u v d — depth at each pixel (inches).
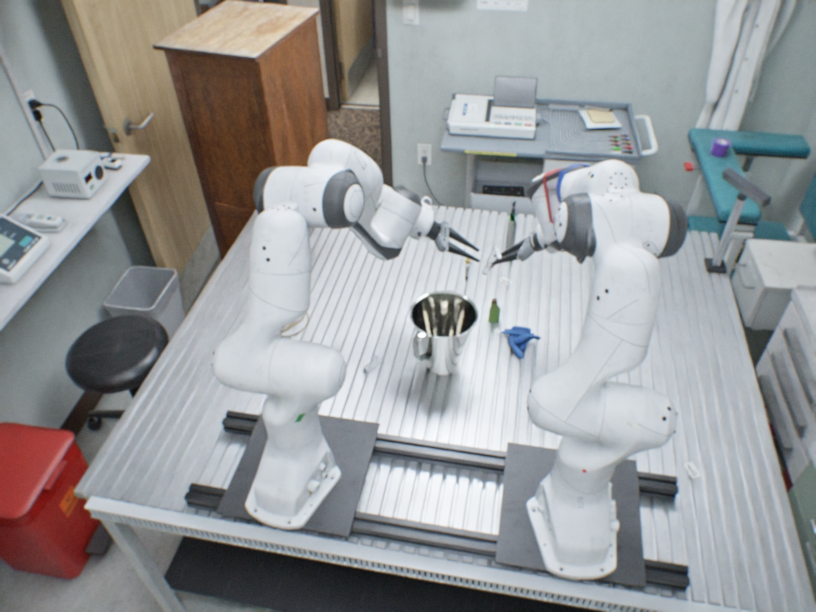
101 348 86.79
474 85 118.13
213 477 58.05
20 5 81.34
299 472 51.78
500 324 72.00
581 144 104.62
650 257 39.04
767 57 107.05
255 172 94.06
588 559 48.39
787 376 74.00
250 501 53.52
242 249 82.81
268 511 52.64
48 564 80.69
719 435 60.48
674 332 70.74
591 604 50.13
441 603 72.21
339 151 47.67
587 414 42.25
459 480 57.31
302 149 98.05
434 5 109.53
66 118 86.09
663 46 108.45
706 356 68.45
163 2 103.58
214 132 91.57
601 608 50.41
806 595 49.19
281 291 43.84
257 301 44.37
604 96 115.88
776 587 49.71
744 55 104.08
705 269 78.77
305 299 45.26
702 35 106.30
